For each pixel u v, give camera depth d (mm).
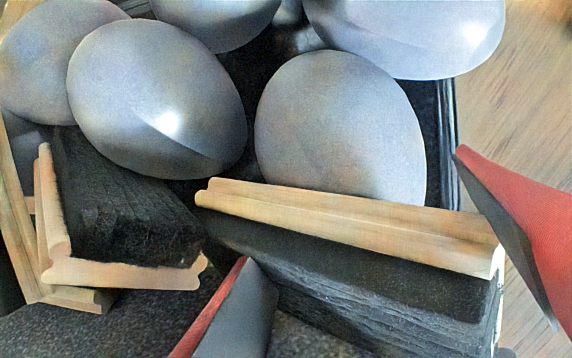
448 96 137
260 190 110
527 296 153
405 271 71
